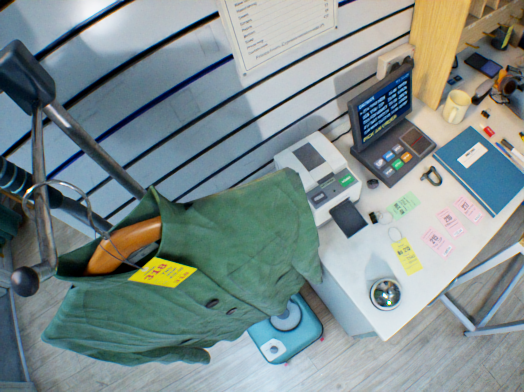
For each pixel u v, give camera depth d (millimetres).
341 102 902
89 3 347
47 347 1634
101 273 300
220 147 742
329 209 747
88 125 487
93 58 411
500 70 906
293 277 743
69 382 1494
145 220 298
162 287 389
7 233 1907
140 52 454
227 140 739
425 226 760
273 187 381
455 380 1198
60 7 325
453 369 1228
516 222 1521
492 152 806
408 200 807
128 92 493
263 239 446
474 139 841
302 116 842
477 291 1393
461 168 801
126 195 664
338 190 732
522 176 746
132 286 352
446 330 1336
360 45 755
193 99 591
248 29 536
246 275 470
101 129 510
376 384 1280
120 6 381
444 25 698
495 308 1217
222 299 483
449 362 1251
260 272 492
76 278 270
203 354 764
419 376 1253
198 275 407
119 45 423
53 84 292
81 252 281
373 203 824
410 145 858
